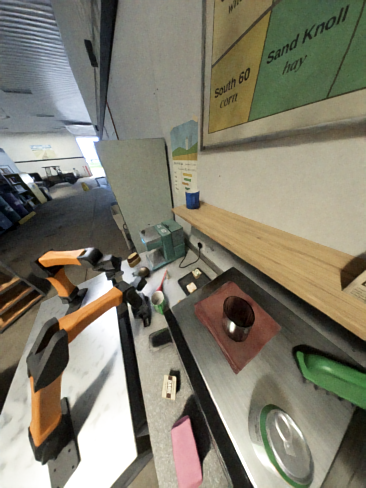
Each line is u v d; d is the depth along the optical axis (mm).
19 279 1656
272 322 345
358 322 207
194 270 863
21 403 521
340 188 295
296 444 185
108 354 606
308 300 250
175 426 346
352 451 228
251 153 427
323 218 335
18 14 3669
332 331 412
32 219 4947
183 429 338
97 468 397
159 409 451
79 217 4608
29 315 1703
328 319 409
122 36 911
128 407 479
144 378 512
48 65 5707
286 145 347
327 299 238
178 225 928
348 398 253
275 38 296
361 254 304
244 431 254
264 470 224
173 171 937
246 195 493
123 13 804
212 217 560
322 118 276
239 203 533
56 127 14427
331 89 256
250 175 454
